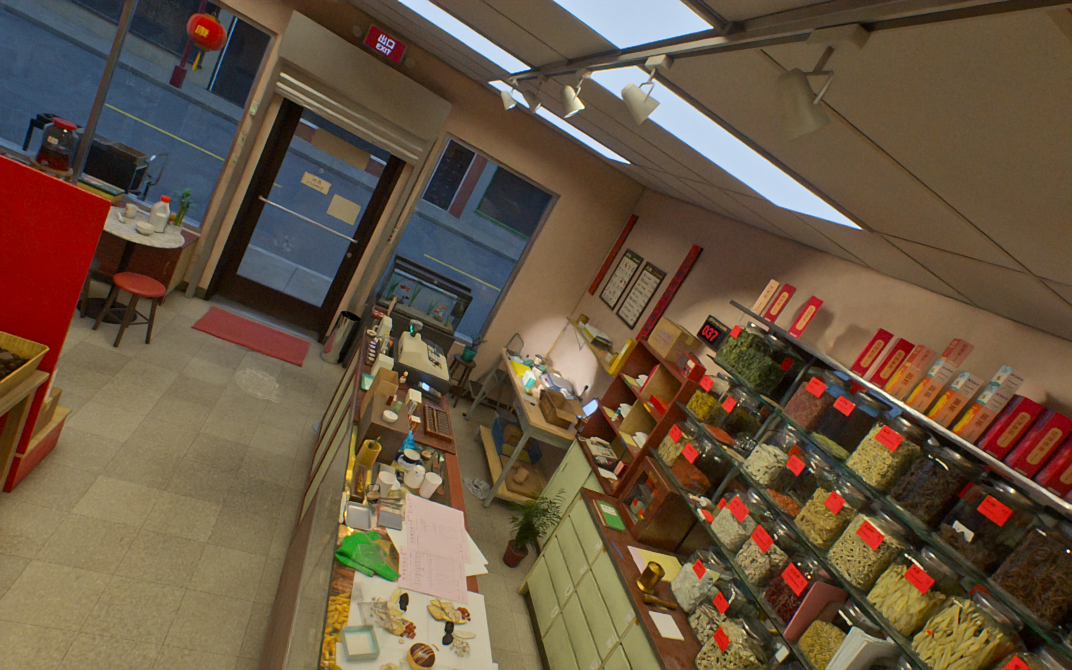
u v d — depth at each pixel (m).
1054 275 1.533
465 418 5.755
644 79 1.869
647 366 4.309
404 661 1.769
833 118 1.334
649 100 1.432
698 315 4.187
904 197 1.599
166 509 2.988
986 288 2.073
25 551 2.438
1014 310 2.159
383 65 4.651
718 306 4.025
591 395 5.094
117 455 3.137
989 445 1.927
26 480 2.730
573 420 4.400
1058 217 1.178
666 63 1.391
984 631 1.803
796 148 1.717
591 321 5.674
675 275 4.621
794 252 3.579
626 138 3.380
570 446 4.542
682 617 2.883
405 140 5.028
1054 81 0.778
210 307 5.109
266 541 3.135
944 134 1.104
